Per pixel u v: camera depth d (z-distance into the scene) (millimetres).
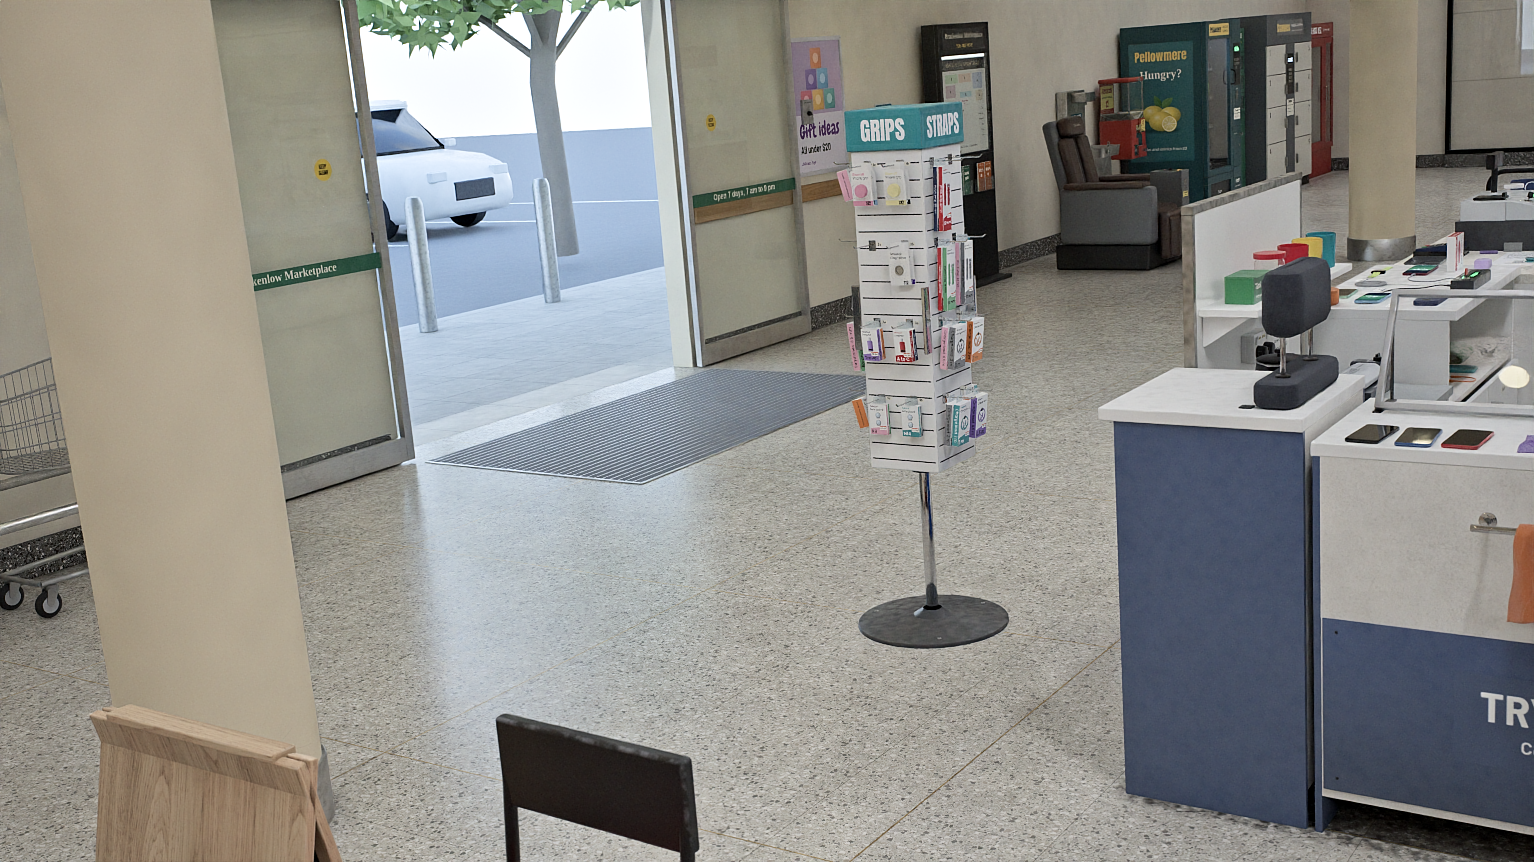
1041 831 3814
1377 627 3529
